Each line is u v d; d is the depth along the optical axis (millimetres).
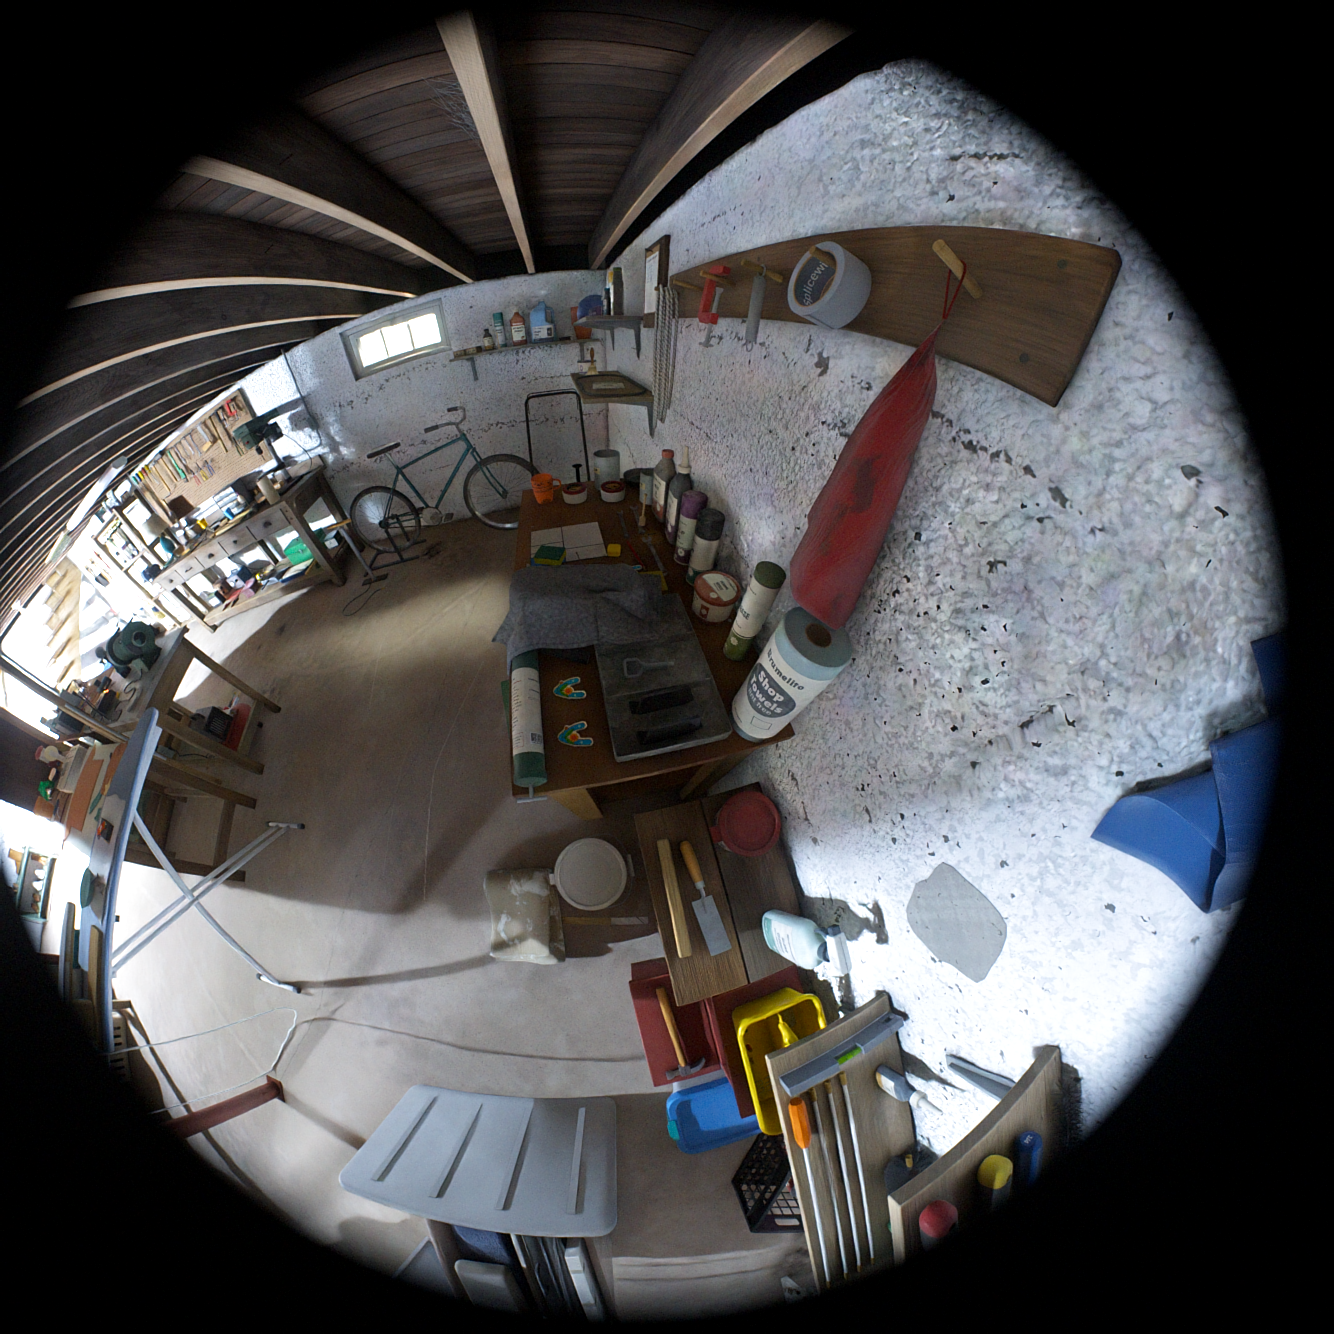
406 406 1636
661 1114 490
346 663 1630
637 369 1150
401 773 1272
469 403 1783
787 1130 153
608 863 924
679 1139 344
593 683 635
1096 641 99
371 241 463
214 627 1797
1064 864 104
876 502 256
